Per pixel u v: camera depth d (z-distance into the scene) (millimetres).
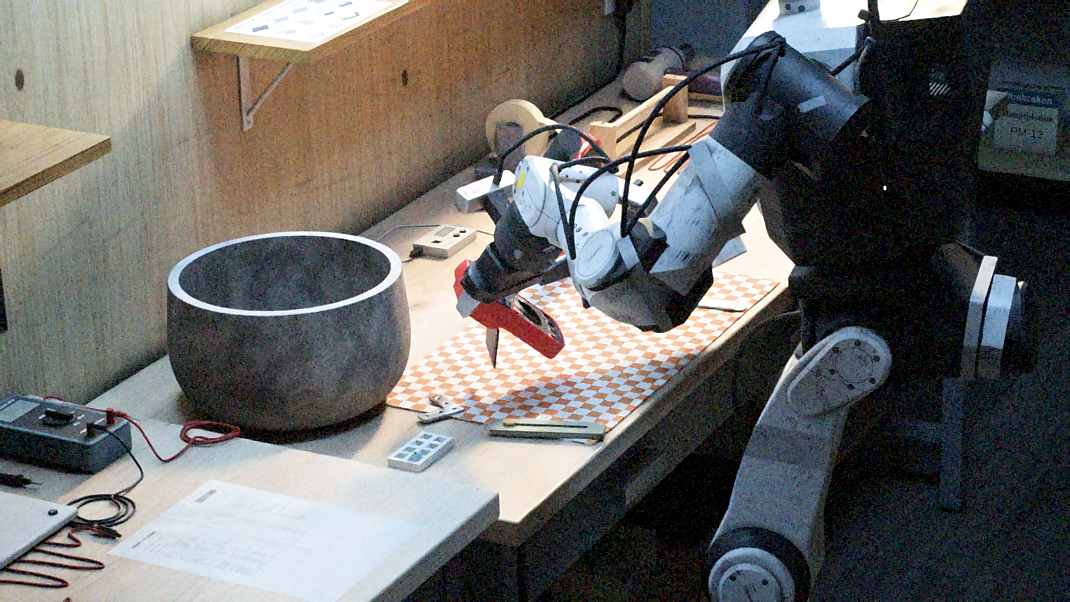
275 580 2956
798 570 3438
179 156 3693
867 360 3283
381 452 3400
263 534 3061
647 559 4371
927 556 4830
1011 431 5316
